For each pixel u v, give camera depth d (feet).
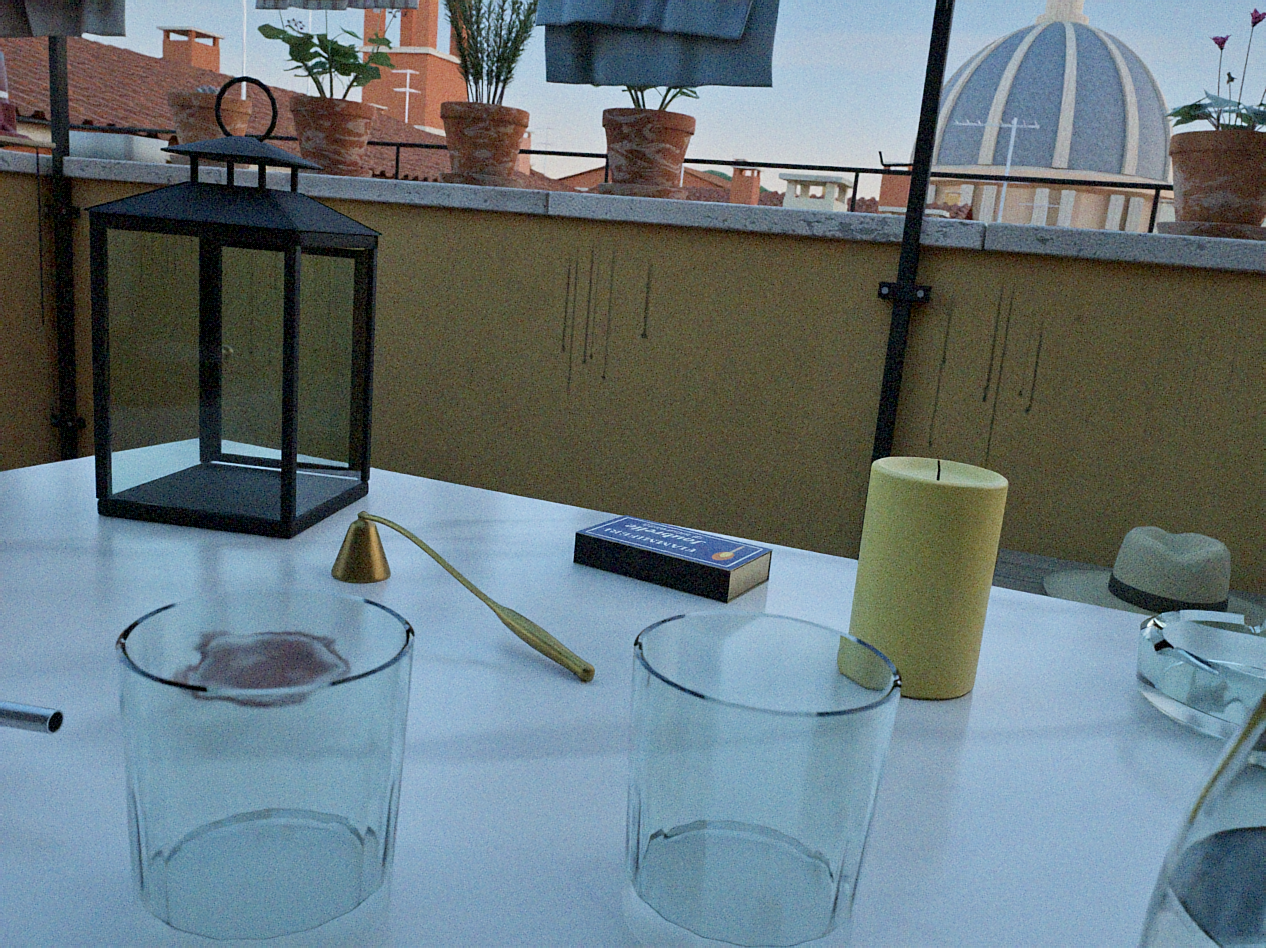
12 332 8.833
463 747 1.438
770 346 6.760
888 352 6.377
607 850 1.224
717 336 6.886
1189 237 5.688
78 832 1.167
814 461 6.775
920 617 1.707
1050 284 6.063
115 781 1.276
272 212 2.197
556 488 7.538
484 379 7.617
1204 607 4.903
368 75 8.133
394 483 2.886
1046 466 6.237
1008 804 1.416
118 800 1.236
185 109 8.453
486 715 1.541
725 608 2.104
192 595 1.914
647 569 2.216
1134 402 5.997
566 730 1.516
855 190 7.229
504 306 7.455
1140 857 1.313
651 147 7.070
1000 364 6.241
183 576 2.008
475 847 1.206
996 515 1.699
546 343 7.376
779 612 2.109
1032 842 1.325
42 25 7.462
